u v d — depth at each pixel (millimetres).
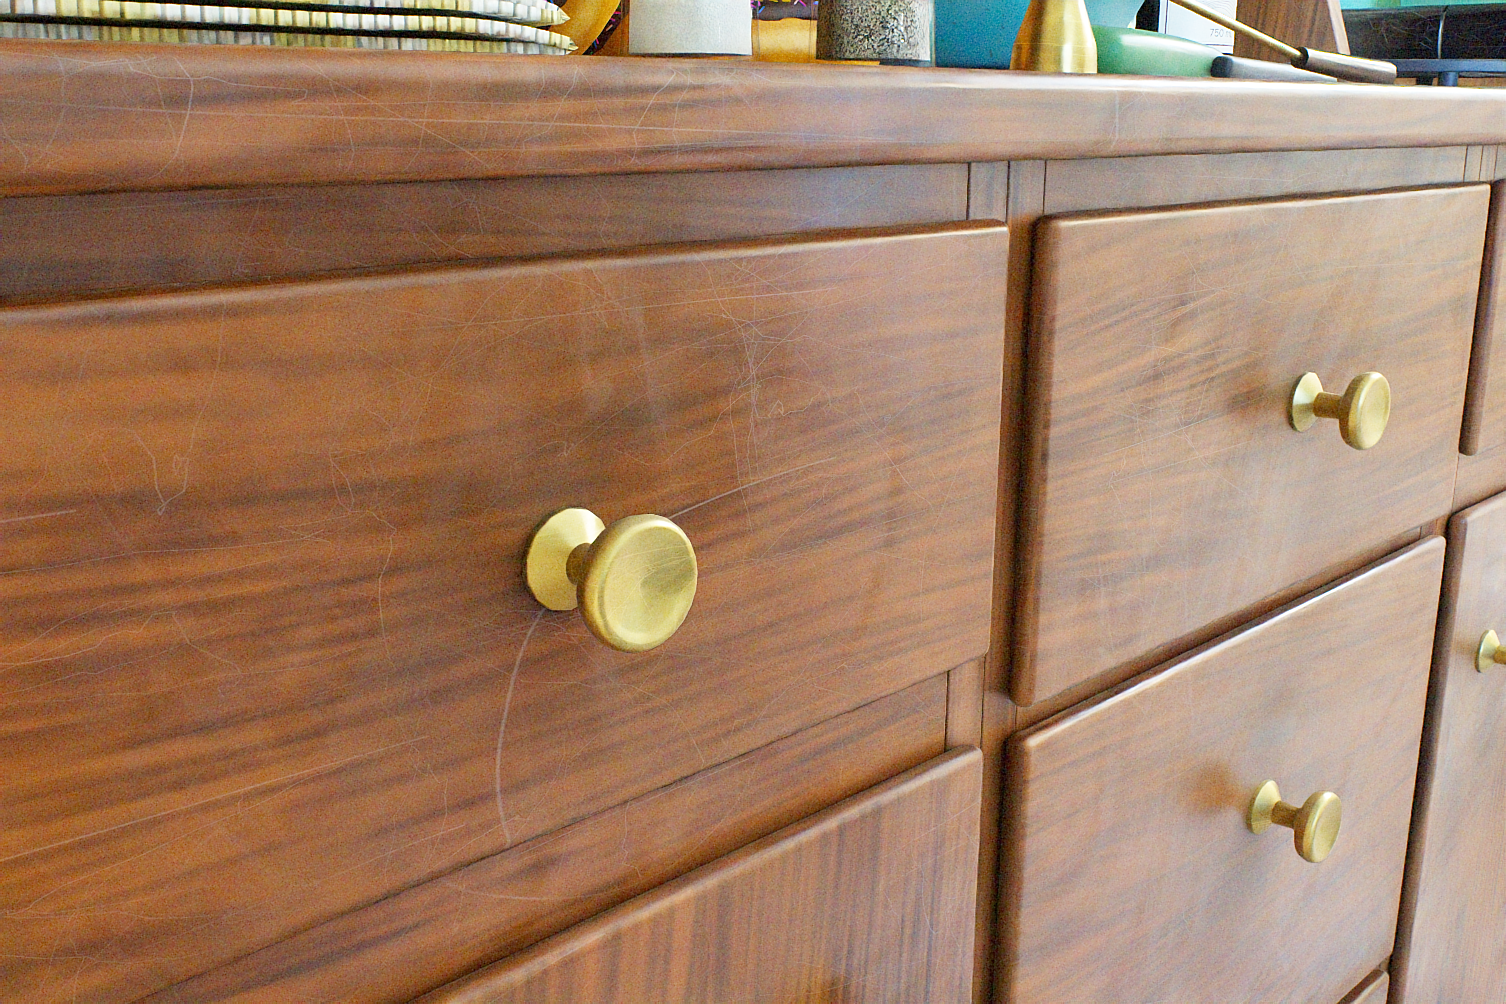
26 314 245
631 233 346
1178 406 518
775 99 334
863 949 445
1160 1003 596
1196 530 543
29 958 265
